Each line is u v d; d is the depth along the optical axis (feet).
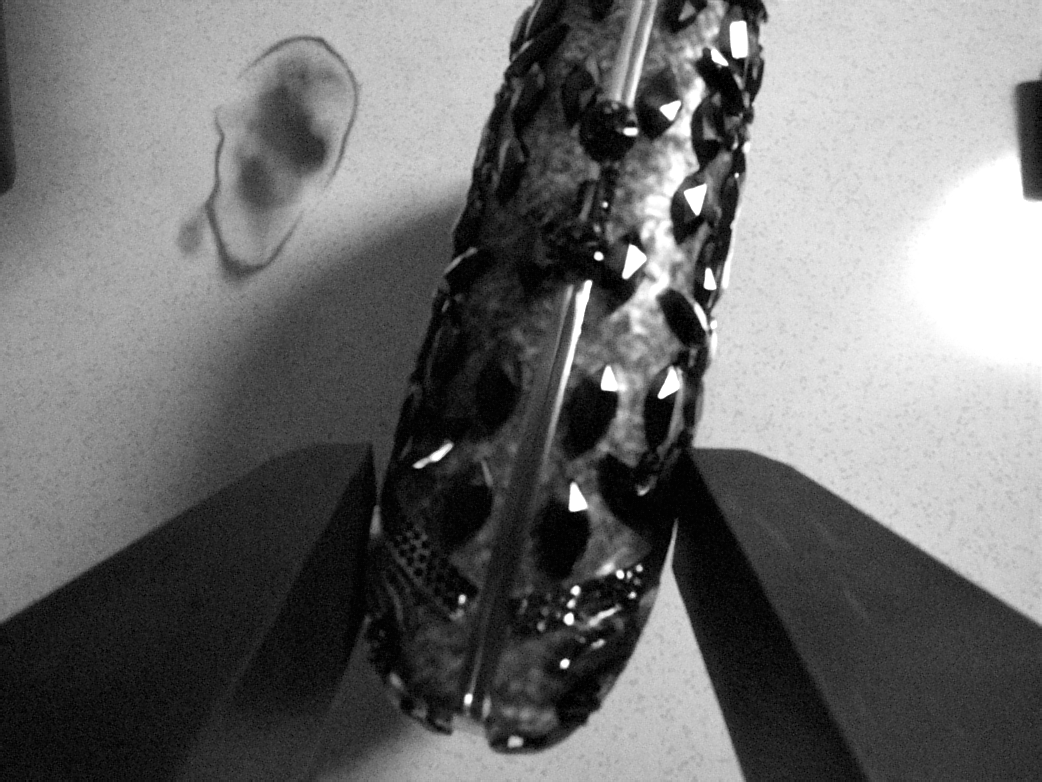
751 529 0.241
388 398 0.592
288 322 0.618
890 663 0.177
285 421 0.592
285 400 0.597
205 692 0.166
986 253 0.598
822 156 0.634
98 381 0.613
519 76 0.346
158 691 0.167
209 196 0.660
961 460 0.550
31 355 0.624
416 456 0.279
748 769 0.220
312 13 0.715
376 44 0.699
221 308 0.626
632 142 0.264
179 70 0.704
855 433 0.561
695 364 0.309
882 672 0.174
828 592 0.206
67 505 0.582
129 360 0.617
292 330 0.616
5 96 0.625
